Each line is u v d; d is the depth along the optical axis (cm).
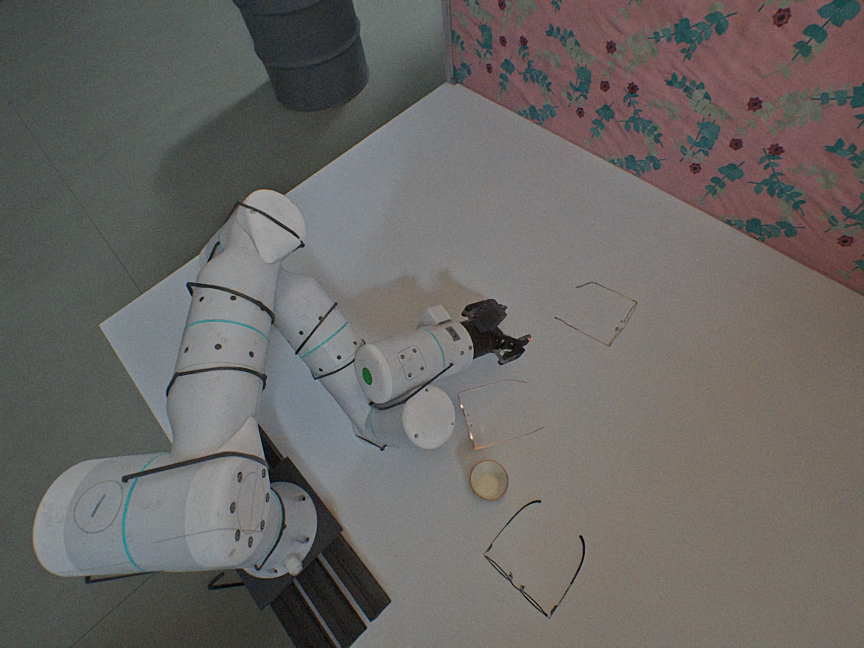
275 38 226.3
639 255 104.6
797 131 82.8
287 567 72.5
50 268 222.6
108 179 251.9
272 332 105.1
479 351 78.8
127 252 222.3
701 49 85.7
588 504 80.0
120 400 181.8
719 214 105.9
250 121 264.1
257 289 57.4
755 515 76.4
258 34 229.3
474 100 139.0
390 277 109.2
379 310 104.9
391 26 298.7
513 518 77.0
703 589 72.1
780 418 83.6
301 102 258.3
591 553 76.2
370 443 77.2
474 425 89.1
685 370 90.0
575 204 114.2
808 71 75.8
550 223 112.1
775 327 92.4
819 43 72.4
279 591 74.4
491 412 90.1
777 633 68.4
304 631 72.3
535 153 124.7
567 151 123.8
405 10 306.8
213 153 253.2
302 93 252.6
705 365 90.1
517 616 73.0
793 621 68.9
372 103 260.0
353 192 124.9
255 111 268.4
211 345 50.9
